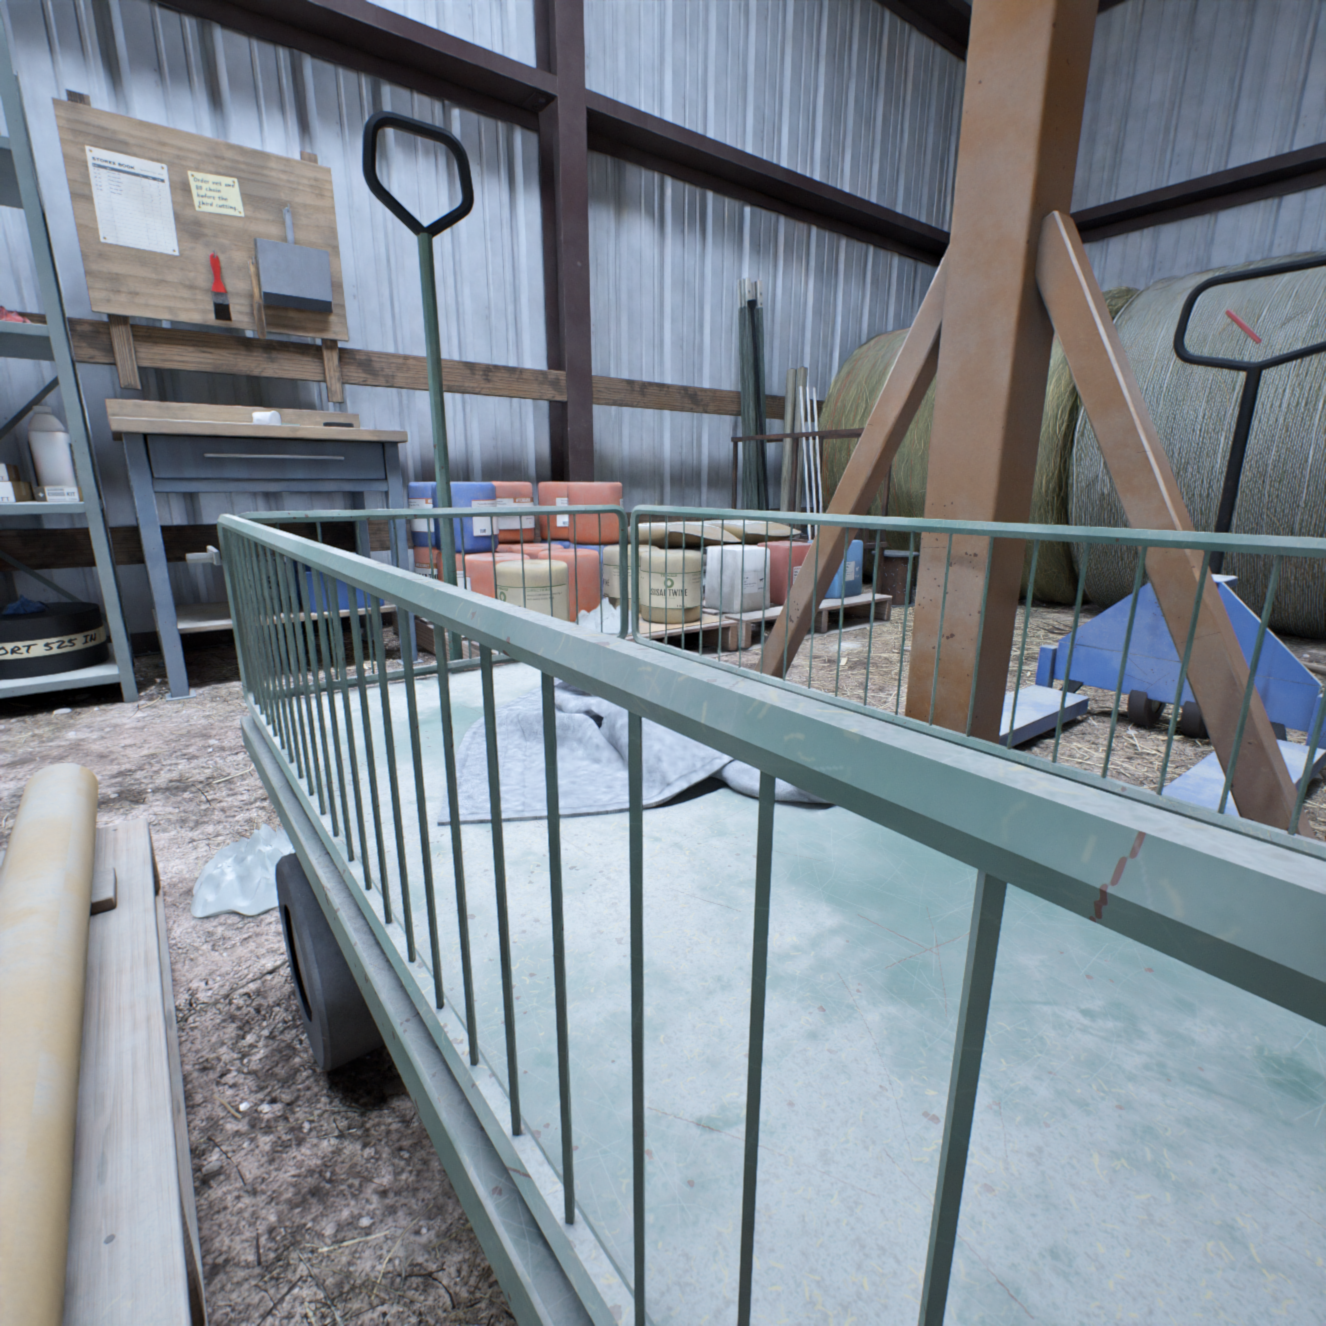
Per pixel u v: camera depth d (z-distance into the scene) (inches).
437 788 25.88
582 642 6.88
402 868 14.85
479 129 124.86
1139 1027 14.63
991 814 3.60
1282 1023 14.75
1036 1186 11.31
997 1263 10.20
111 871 37.67
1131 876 3.09
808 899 19.07
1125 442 26.97
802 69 166.06
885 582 152.67
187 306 97.57
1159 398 118.66
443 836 22.38
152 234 93.75
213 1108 30.45
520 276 135.60
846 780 4.26
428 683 39.29
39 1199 17.71
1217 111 164.68
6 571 98.94
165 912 44.24
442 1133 13.16
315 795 23.64
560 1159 11.73
